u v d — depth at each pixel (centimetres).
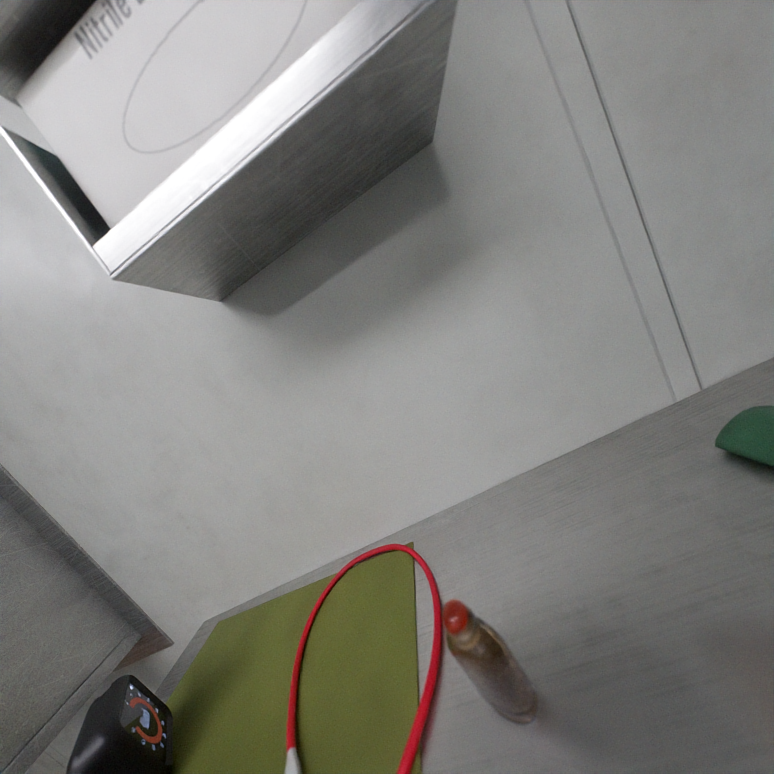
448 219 22.8
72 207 15.8
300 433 28.6
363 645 20.6
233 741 19.5
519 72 20.1
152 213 14.9
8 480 32.3
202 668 28.1
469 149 21.5
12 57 14.6
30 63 15.1
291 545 32.4
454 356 25.6
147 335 27.0
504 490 27.2
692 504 17.0
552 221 22.3
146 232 15.2
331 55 12.7
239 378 27.5
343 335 25.8
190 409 28.8
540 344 24.8
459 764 12.8
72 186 16.6
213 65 14.3
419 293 24.4
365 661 19.4
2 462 32.1
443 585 21.5
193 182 14.4
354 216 23.2
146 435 29.9
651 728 10.8
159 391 28.5
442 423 27.3
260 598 33.8
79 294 26.4
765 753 9.2
